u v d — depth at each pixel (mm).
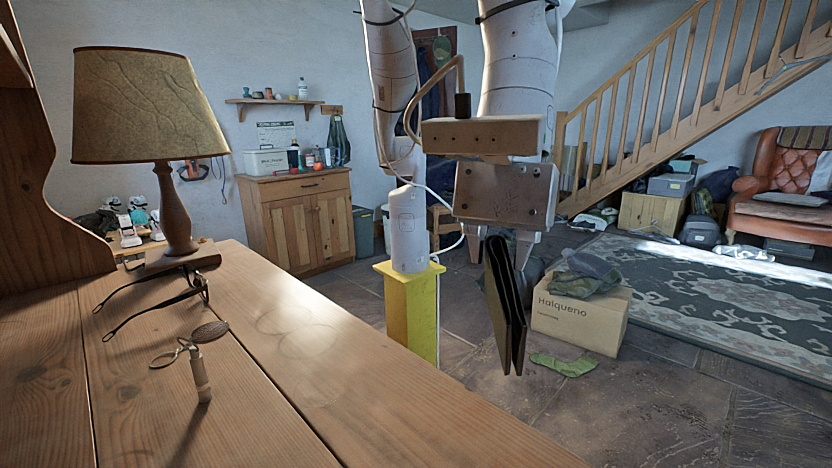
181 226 761
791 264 2782
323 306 598
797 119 3204
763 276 2558
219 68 2342
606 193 3688
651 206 3479
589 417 1400
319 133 2950
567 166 4684
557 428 1353
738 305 2176
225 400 398
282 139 2734
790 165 3104
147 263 732
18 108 621
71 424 370
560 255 3028
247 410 384
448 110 3412
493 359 1753
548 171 305
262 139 2627
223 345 498
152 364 461
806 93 3132
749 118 3425
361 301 2343
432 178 2958
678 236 3274
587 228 3670
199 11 2204
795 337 1854
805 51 2525
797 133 3076
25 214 652
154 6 2048
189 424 367
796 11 3068
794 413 1399
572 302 1796
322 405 388
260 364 457
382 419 369
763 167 3160
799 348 1767
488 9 323
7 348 501
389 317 943
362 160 3319
